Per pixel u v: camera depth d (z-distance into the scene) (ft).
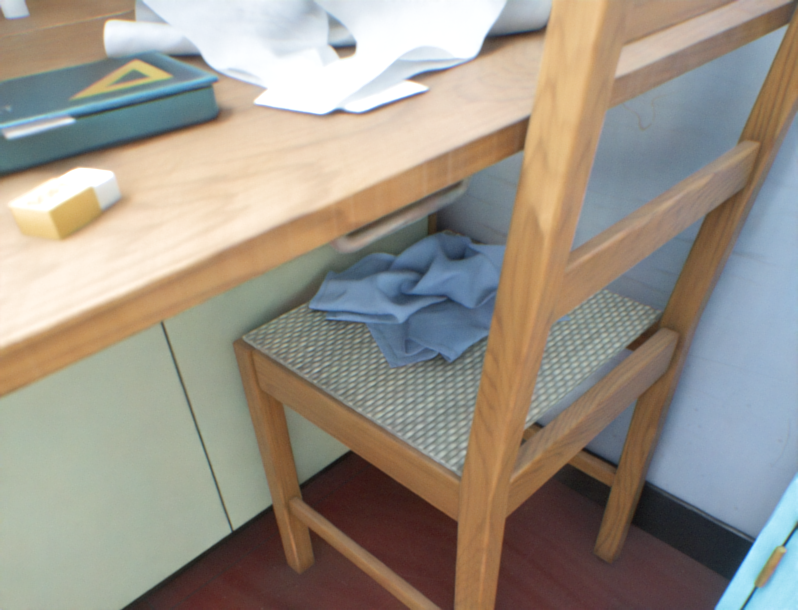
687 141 2.371
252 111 1.213
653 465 3.309
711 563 3.337
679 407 3.011
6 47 1.644
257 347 2.413
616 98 1.320
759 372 2.649
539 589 3.325
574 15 0.965
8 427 2.219
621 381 2.205
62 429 2.370
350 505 3.776
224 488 3.152
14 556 2.489
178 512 3.007
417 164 1.006
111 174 0.920
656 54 1.387
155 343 2.473
